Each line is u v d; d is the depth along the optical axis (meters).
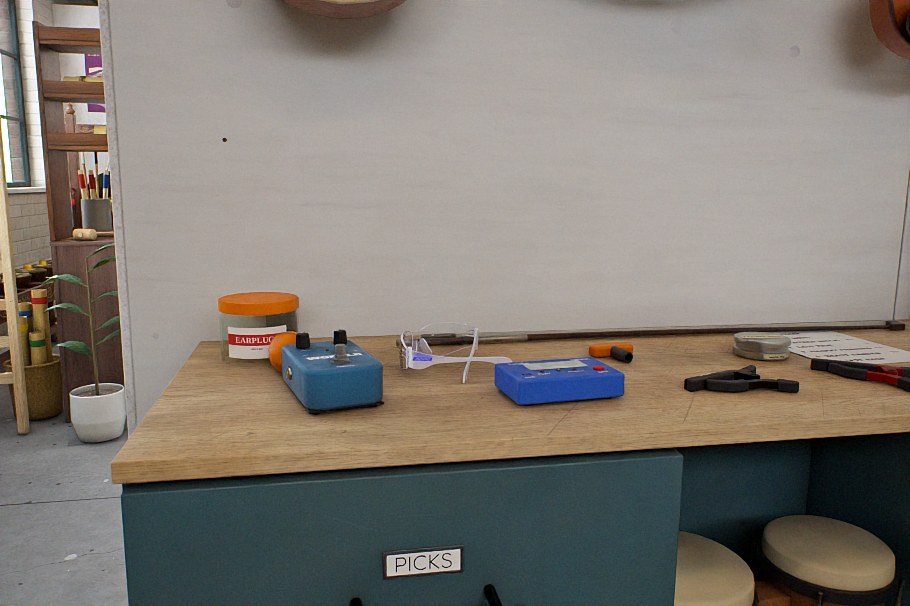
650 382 0.753
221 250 0.914
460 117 0.945
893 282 1.114
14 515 2.280
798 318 1.092
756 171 1.039
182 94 0.875
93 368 3.129
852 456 1.032
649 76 0.985
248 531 0.547
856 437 1.024
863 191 1.078
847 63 1.039
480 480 0.577
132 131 0.871
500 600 0.598
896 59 1.053
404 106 0.928
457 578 0.587
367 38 0.906
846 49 1.035
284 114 0.902
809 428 0.639
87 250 3.046
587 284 1.017
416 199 0.951
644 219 1.018
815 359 0.809
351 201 0.935
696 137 1.013
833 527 0.951
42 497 2.411
